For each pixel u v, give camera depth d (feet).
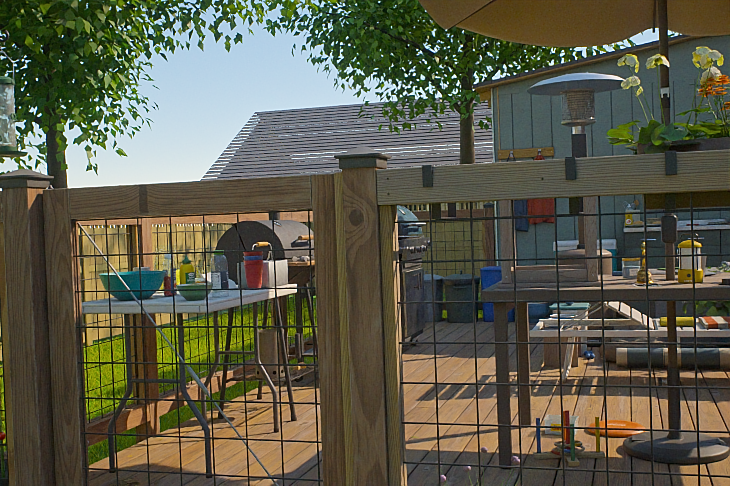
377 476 7.204
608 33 15.303
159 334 40.033
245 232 15.374
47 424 8.273
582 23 14.860
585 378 18.280
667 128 6.653
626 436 13.259
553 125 29.743
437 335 26.210
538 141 29.905
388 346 7.194
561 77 22.357
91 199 8.093
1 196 8.190
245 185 7.641
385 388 7.217
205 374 27.949
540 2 14.324
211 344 36.046
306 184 7.477
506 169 6.822
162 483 11.766
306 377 19.691
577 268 12.963
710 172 6.395
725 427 13.671
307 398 17.258
